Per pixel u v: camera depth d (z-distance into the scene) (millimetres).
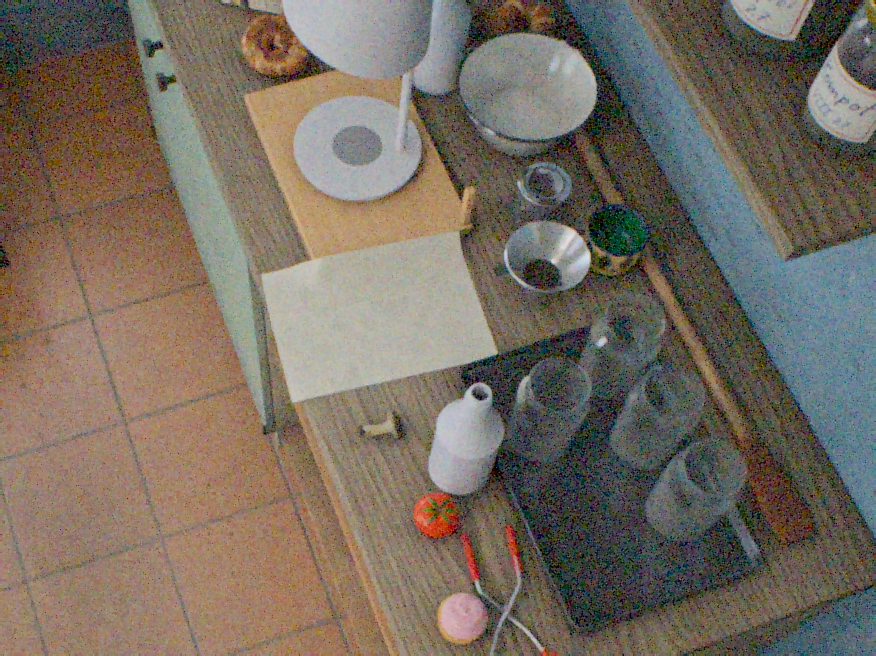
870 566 1374
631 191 1587
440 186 1557
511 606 1330
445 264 1532
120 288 2541
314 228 1526
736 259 1495
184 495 2348
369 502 1395
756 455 1409
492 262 1536
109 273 2556
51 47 2762
